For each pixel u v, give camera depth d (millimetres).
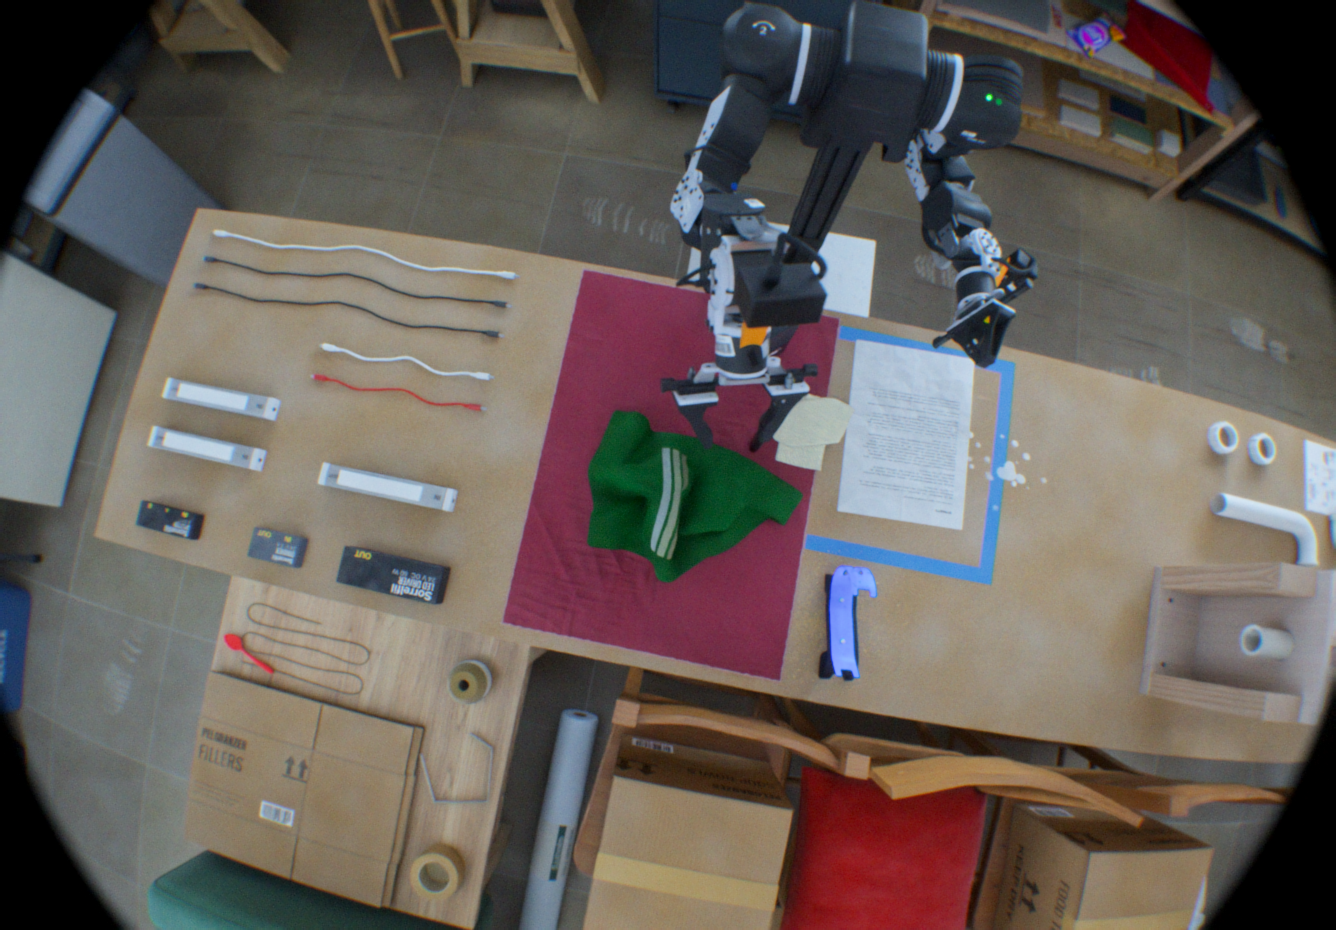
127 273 1959
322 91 2059
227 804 1290
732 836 1033
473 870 1300
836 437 994
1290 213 1929
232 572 967
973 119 719
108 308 1849
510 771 1738
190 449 974
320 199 1993
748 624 959
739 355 617
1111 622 961
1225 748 928
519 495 987
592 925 1009
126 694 1755
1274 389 1915
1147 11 1602
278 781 1300
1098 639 957
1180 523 984
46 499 1729
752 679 948
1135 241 1987
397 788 1302
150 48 2100
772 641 955
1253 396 1910
